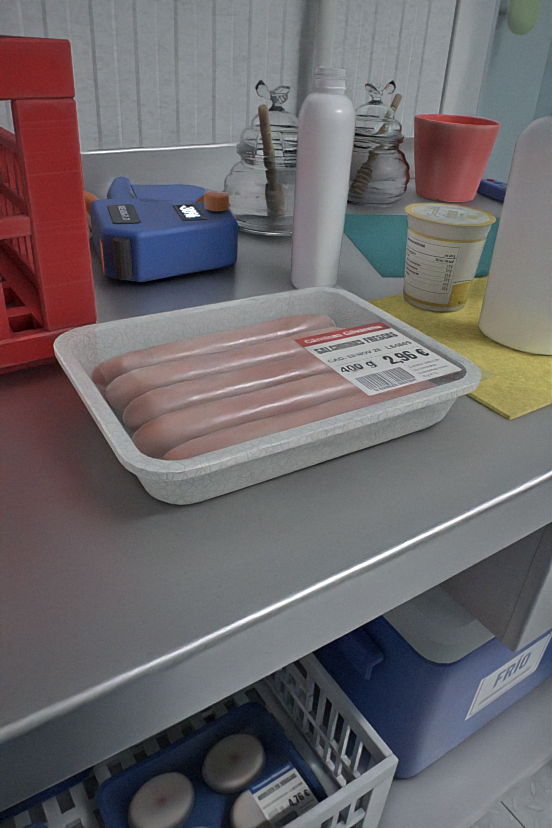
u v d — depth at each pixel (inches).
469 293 19.57
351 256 22.50
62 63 11.30
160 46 27.61
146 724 8.25
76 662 7.72
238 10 28.68
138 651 7.92
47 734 7.24
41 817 27.89
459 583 16.91
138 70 27.54
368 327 13.86
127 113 28.25
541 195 14.10
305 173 17.23
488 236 25.82
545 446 12.47
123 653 7.88
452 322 17.46
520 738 32.41
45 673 7.56
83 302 13.79
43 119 11.58
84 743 7.71
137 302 17.81
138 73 27.60
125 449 9.51
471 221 16.75
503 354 15.84
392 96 35.68
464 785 30.18
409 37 34.33
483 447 12.33
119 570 9.09
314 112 16.32
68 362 11.82
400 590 10.42
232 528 9.98
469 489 11.15
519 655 29.50
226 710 32.62
